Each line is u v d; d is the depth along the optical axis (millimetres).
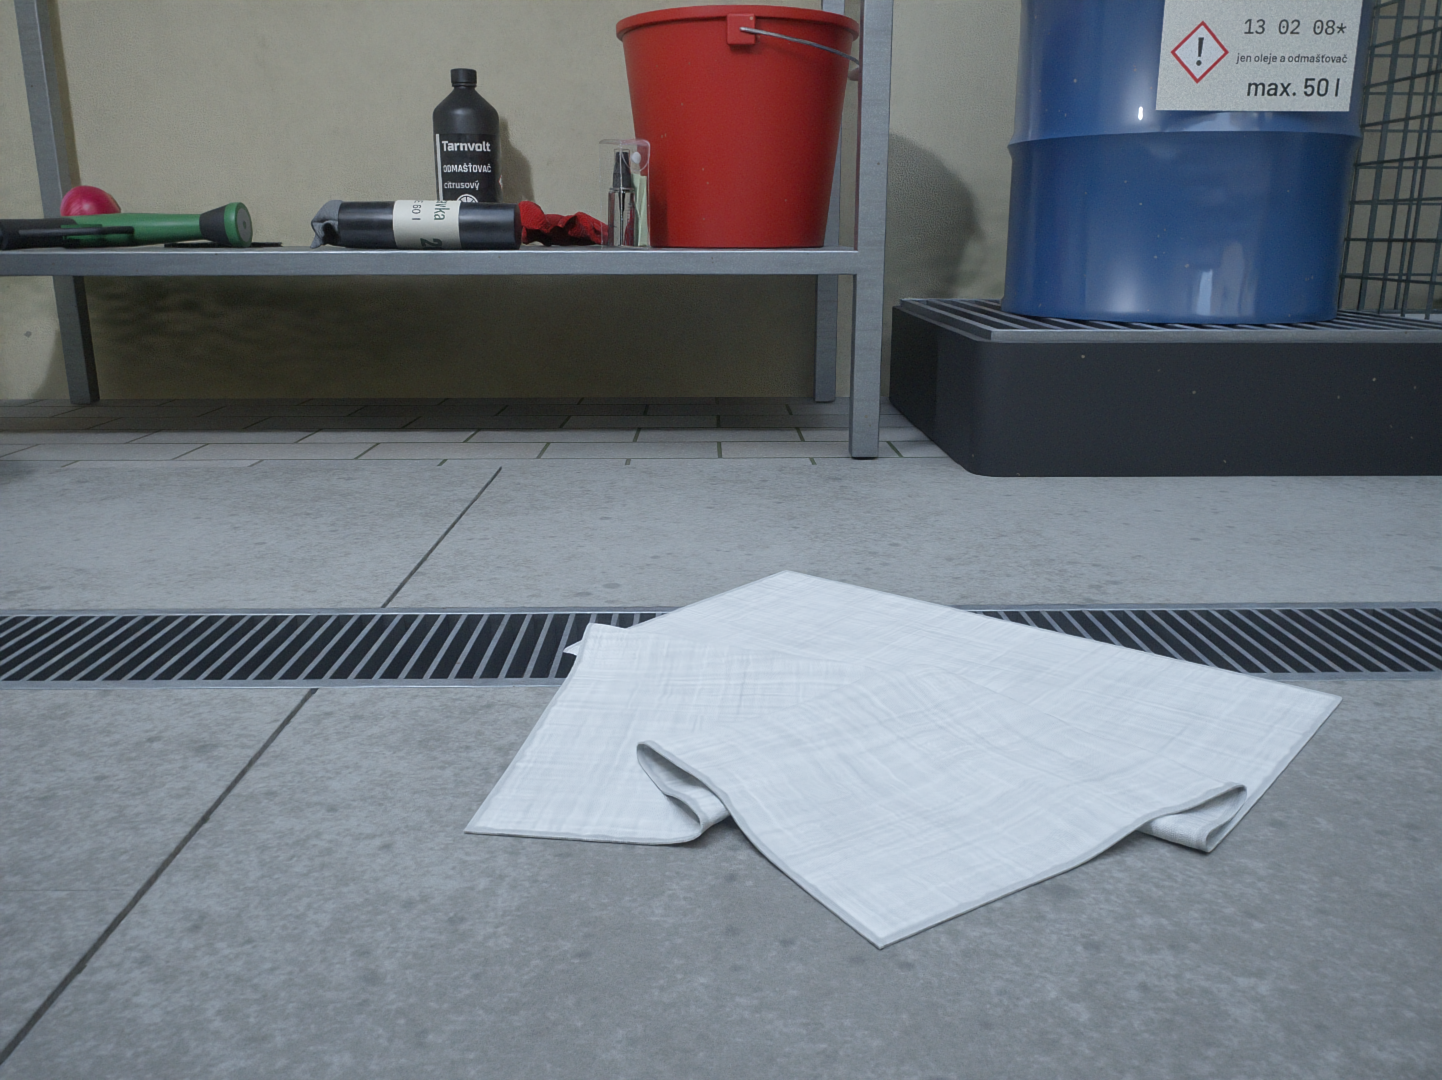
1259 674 651
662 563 869
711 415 1591
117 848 467
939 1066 345
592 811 495
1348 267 1735
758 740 534
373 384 1753
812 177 1353
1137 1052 351
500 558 882
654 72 1311
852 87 1657
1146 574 841
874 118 1186
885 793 509
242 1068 344
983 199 1700
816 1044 355
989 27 1640
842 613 752
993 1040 356
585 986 382
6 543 924
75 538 939
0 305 1712
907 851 463
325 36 1626
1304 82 1175
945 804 500
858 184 1206
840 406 1673
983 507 1045
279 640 724
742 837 476
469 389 1758
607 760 542
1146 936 409
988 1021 365
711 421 1541
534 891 437
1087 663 665
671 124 1318
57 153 1587
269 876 447
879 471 1201
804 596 786
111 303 1715
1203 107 1179
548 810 495
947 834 476
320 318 1726
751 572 846
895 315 1642
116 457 1297
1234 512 1027
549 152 1672
